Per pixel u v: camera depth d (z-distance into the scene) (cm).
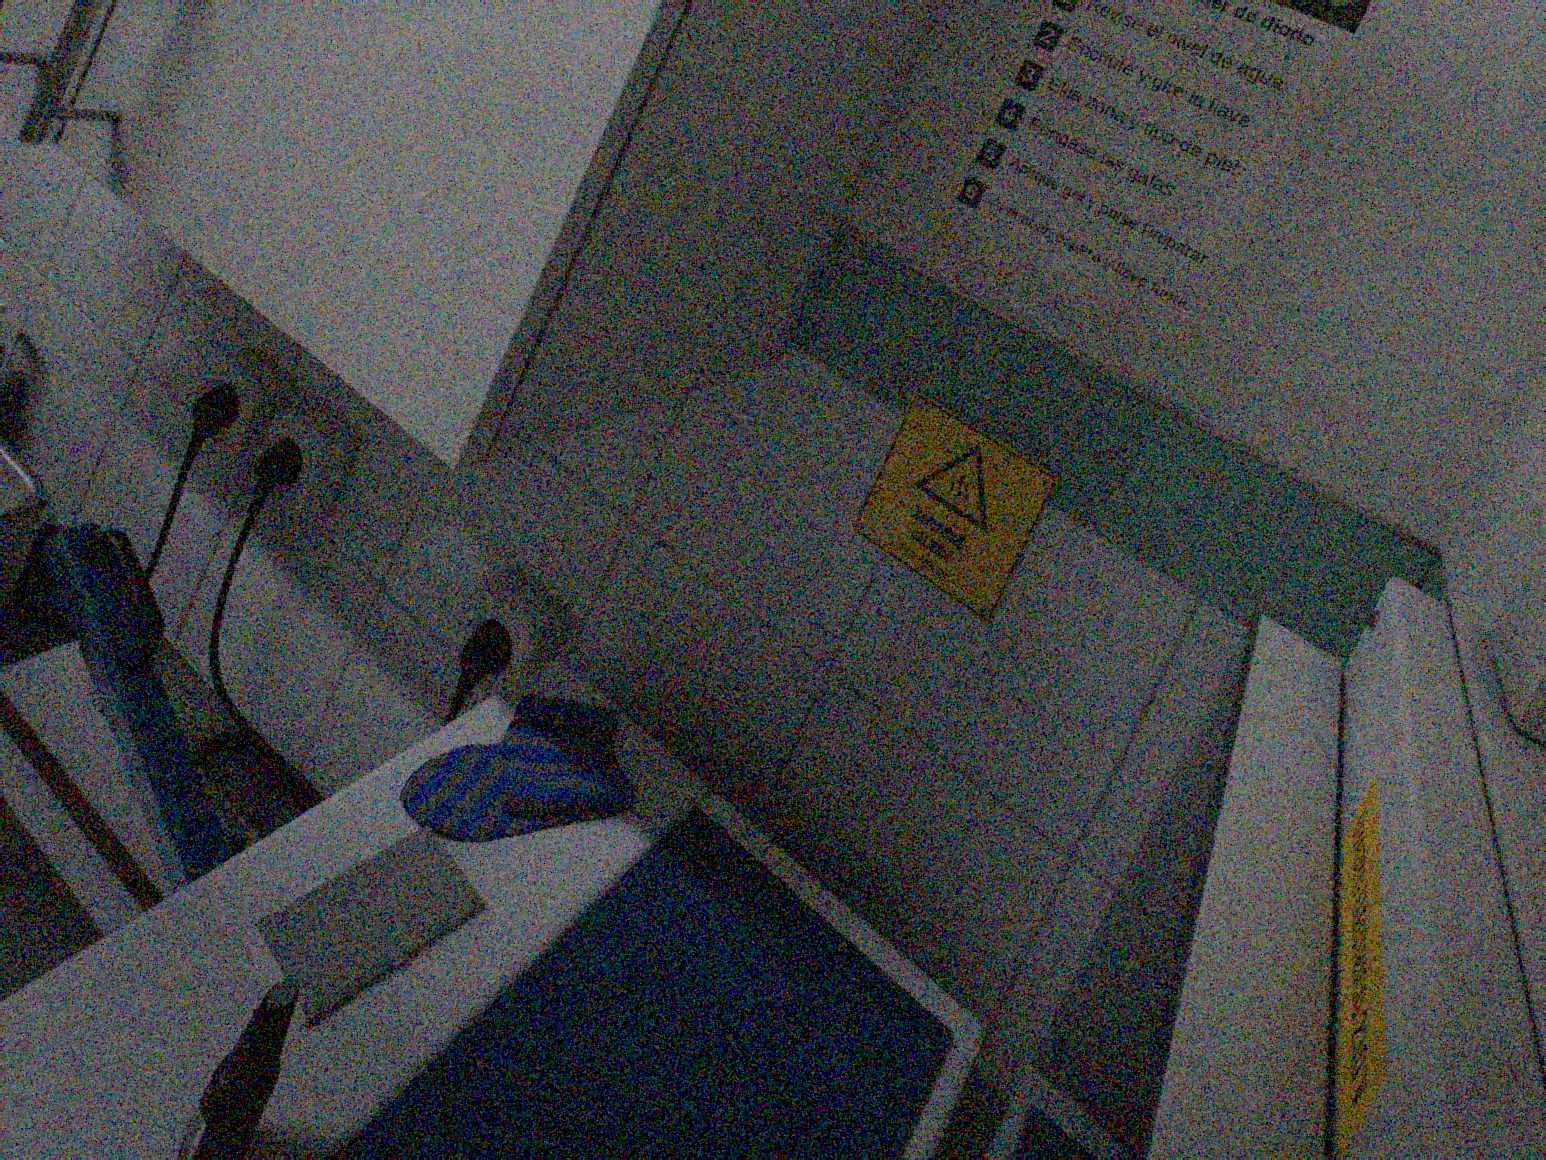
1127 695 65.4
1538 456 50.1
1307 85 65.8
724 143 58.0
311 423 90.9
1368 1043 20.2
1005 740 67.9
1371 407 62.2
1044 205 71.3
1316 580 62.2
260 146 57.6
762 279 69.3
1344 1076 20.5
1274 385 64.4
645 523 80.1
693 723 76.5
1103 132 70.3
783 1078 52.6
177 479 93.2
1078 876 65.2
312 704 90.5
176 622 98.1
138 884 72.4
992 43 74.2
